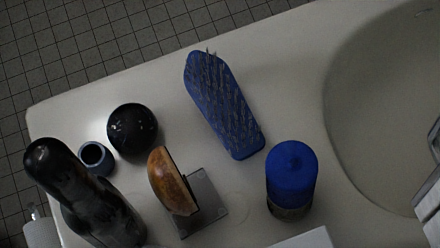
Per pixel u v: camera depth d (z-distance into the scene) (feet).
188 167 3.202
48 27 6.508
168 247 3.089
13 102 6.283
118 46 6.404
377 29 3.477
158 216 3.136
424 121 3.685
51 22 6.523
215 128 3.046
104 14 6.519
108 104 3.322
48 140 2.031
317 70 3.321
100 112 3.311
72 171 2.083
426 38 3.677
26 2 6.608
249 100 3.290
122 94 3.334
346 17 3.402
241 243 3.078
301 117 3.250
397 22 3.511
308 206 2.954
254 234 3.088
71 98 3.342
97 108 3.318
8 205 5.976
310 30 3.389
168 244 3.093
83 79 6.318
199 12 6.471
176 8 6.498
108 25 6.479
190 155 3.219
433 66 3.733
